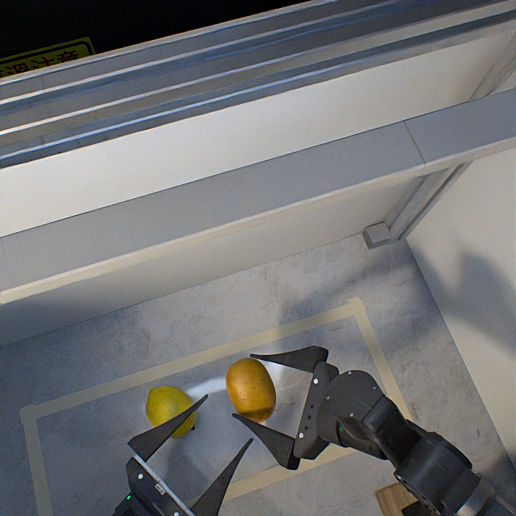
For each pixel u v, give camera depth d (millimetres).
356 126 548
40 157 354
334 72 375
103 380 855
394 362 872
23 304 716
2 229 504
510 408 770
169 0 463
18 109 334
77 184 472
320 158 297
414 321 898
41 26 443
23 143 344
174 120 365
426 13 356
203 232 280
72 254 274
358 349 879
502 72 513
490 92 546
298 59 347
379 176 293
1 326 772
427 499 445
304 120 500
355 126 548
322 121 514
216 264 839
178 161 494
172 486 800
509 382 750
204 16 494
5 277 269
